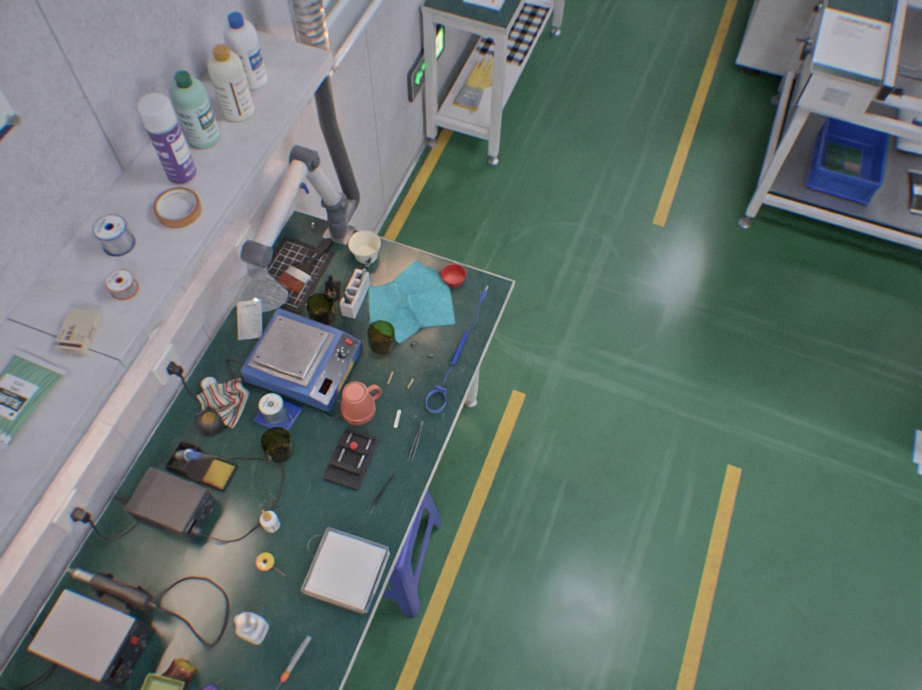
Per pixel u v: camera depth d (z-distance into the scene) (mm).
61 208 1570
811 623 2677
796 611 2696
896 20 2852
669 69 4008
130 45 1607
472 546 2779
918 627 2679
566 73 3975
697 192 3609
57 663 1862
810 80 2781
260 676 1859
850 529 2843
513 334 3212
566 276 3360
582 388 3098
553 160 3684
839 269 3414
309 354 2175
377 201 3366
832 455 2983
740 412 3063
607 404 3066
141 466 2108
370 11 2537
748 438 3009
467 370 2275
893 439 3022
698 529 2829
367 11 2534
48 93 1442
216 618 1921
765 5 3615
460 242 3435
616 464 2944
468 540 2788
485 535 2799
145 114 1529
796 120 2968
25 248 1513
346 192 2467
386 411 2205
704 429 3023
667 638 2642
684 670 2593
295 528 2035
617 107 3866
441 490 2877
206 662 1871
